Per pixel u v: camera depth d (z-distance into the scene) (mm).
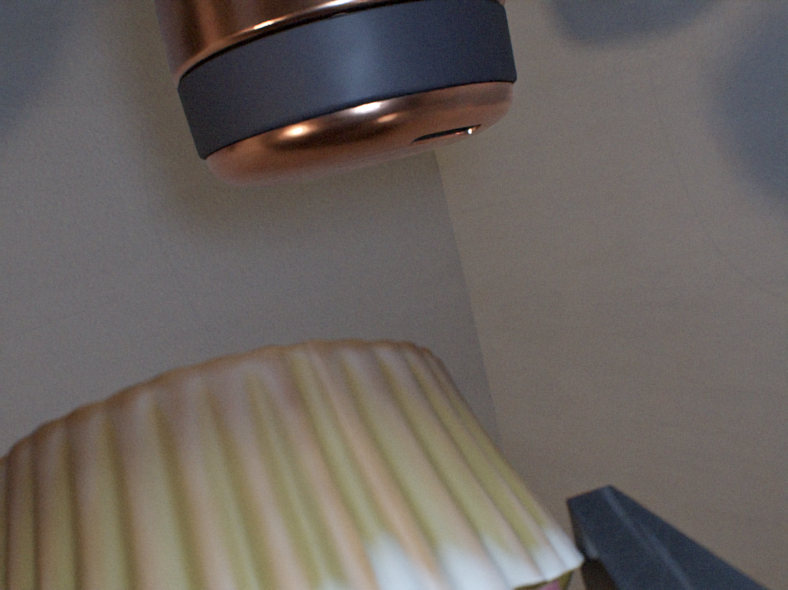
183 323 353
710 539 343
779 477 302
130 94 339
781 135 263
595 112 332
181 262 352
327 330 395
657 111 305
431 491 60
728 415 317
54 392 319
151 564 51
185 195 354
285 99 133
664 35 291
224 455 57
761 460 308
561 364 398
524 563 59
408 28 131
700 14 275
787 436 294
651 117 308
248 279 371
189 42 140
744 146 276
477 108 143
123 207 337
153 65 345
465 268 443
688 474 344
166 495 55
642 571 61
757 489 313
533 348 413
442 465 64
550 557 62
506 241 407
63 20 322
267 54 131
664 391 344
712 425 325
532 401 427
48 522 56
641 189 323
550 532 68
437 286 435
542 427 425
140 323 341
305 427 59
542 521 68
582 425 397
